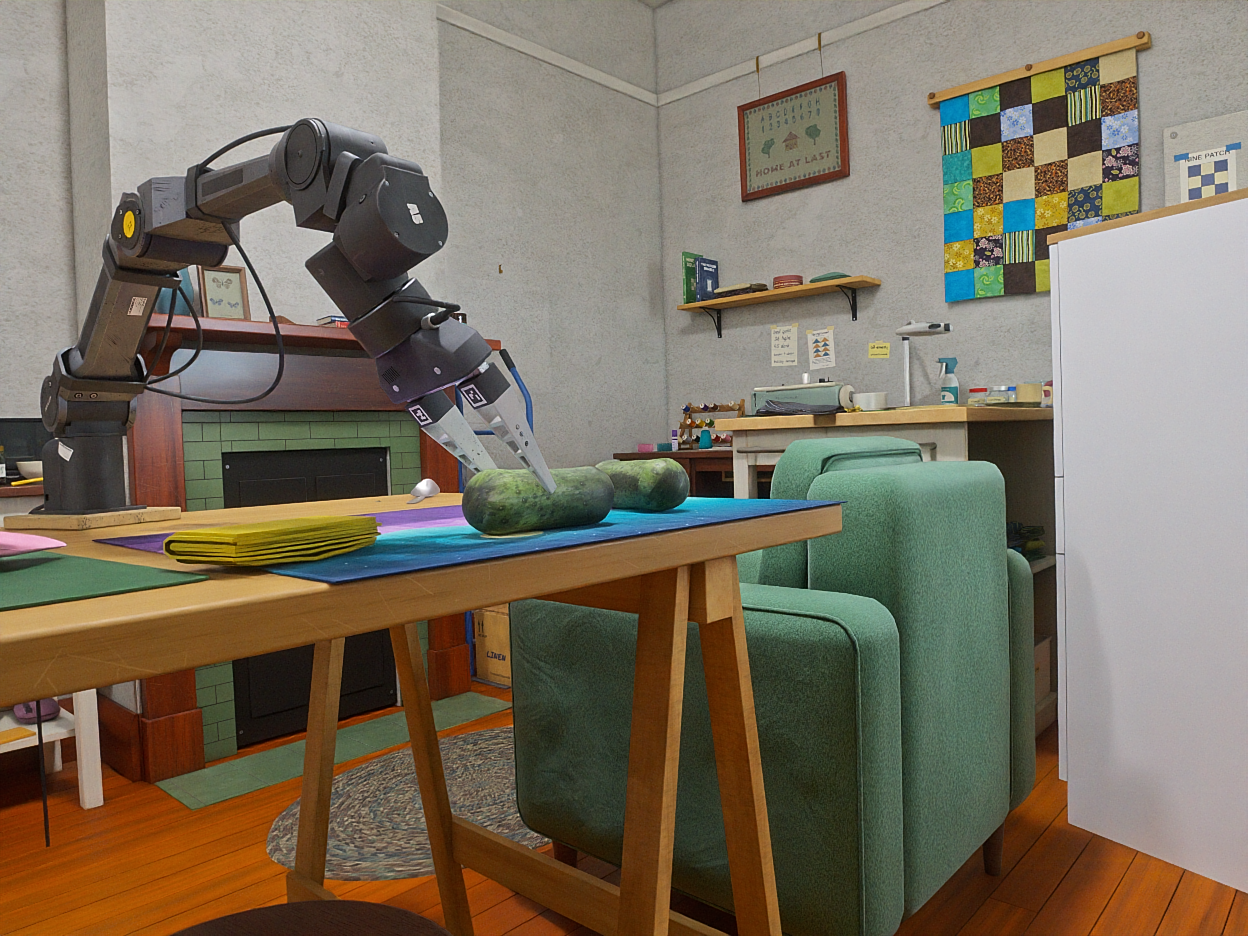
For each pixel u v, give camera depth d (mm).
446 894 1345
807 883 1096
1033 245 3005
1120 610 1628
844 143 3470
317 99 2507
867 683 1057
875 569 1152
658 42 4131
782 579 1279
